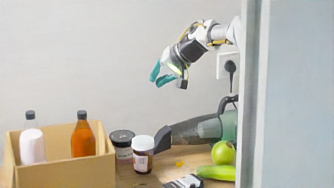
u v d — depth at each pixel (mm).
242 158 1072
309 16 990
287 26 982
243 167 1077
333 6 1000
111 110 2540
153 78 2097
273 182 1055
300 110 1033
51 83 2434
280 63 996
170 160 2503
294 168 1062
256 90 1027
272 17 968
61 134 2387
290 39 990
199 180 2331
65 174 2174
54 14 2364
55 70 2425
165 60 2041
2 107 2401
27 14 2333
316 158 1072
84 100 2494
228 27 1843
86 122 2400
